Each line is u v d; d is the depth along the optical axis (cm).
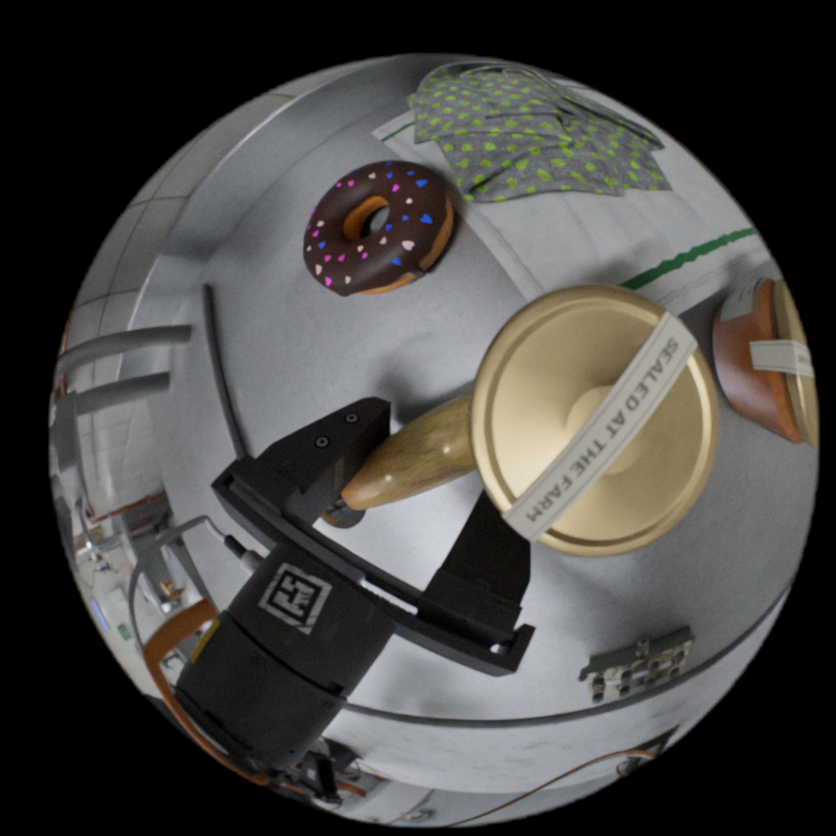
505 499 8.2
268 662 7.1
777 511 10.1
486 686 22.0
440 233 15.0
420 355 19.1
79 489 13.0
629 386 6.4
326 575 9.6
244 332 25.2
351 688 8.7
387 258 14.9
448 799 54.2
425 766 30.6
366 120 16.5
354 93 11.6
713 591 13.3
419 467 16.1
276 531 11.9
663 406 6.3
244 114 7.1
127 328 25.5
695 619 14.0
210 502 31.0
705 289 11.2
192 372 28.6
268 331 23.8
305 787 10.4
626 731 16.1
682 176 8.3
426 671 24.2
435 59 6.1
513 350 7.4
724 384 11.4
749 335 7.0
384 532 22.5
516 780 24.4
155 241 17.5
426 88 10.2
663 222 11.2
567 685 19.0
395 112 15.4
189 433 30.8
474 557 12.4
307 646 8.0
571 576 17.8
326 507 15.7
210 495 30.6
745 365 8.1
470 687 22.7
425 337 18.7
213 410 27.3
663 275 12.4
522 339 7.2
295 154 18.5
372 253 15.0
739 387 9.5
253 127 11.1
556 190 13.5
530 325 7.0
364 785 148.2
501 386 7.7
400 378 19.8
